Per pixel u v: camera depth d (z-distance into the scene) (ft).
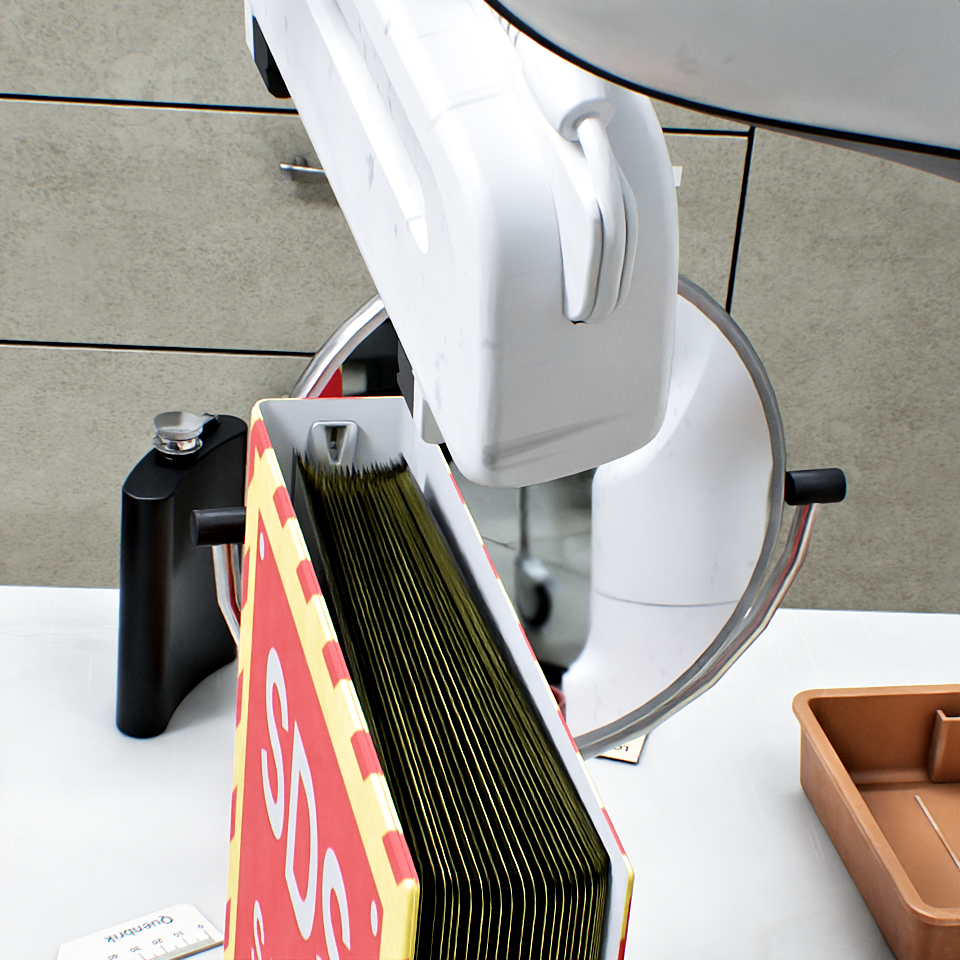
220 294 8.043
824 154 8.006
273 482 2.713
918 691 4.165
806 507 3.257
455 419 1.545
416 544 2.659
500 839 2.229
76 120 7.766
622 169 1.424
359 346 3.012
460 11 1.459
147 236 7.942
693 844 4.019
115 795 4.007
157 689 4.113
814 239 8.126
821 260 8.158
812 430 8.415
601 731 3.262
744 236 8.102
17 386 8.121
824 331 8.265
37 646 4.354
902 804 4.143
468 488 3.108
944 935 3.692
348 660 2.456
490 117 1.422
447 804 2.278
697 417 3.165
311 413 2.863
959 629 4.649
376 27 1.477
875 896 3.855
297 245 7.994
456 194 1.422
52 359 8.092
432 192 1.458
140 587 4.025
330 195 7.932
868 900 3.889
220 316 8.075
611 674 3.243
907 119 1.001
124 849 3.891
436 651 2.489
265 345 8.129
